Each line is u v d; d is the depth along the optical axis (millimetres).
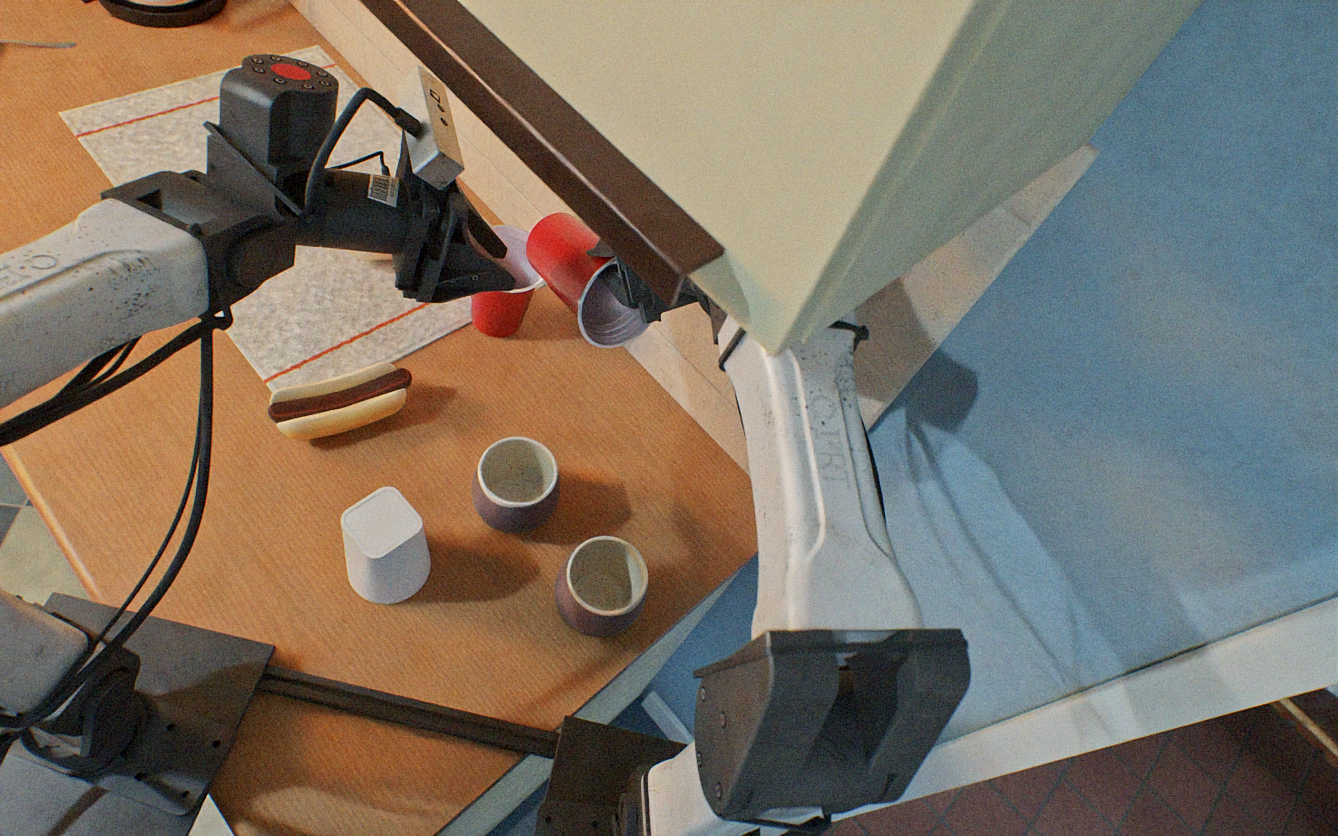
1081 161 496
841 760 360
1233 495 537
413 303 974
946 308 623
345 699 702
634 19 298
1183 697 632
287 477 823
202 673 683
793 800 362
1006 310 595
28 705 496
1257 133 430
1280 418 492
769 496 381
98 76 1070
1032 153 395
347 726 709
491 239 670
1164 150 467
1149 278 508
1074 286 547
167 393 844
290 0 1235
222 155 499
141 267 423
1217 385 510
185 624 701
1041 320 578
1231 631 588
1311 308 452
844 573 340
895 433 743
